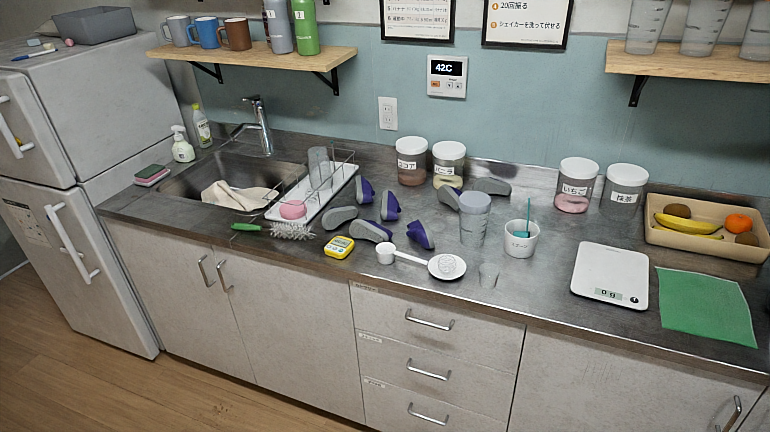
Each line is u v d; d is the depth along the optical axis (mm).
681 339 981
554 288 1127
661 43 1159
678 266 1173
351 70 1564
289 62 1388
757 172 1253
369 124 1653
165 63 1875
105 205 1554
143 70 1703
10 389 1968
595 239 1281
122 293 1798
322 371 1572
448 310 1170
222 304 1589
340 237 1307
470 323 1165
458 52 1391
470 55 1382
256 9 1579
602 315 1047
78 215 1577
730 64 995
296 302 1411
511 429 1337
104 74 1567
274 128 1836
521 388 1223
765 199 1271
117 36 1631
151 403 1880
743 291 1090
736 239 1201
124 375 2002
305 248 1306
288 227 1337
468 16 1324
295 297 1399
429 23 1368
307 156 1797
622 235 1290
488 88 1415
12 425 1825
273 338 1579
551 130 1410
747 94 1166
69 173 1518
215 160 1880
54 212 1532
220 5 1626
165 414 1835
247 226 1374
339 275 1244
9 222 1811
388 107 1575
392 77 1519
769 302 1024
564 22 1229
